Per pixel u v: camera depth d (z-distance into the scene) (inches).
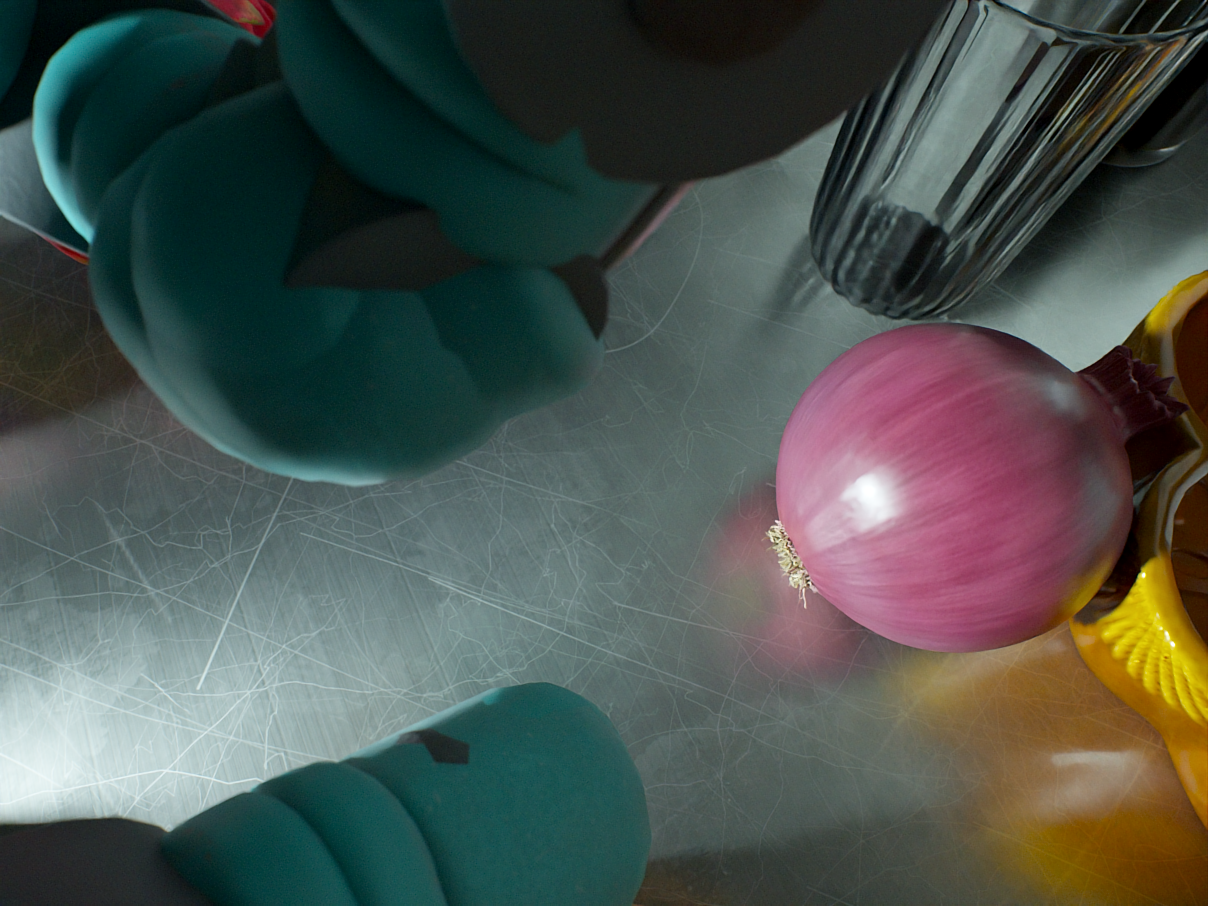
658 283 8.83
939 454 4.91
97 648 6.88
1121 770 6.77
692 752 6.70
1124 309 8.94
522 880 2.00
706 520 7.62
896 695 6.97
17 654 6.83
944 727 6.87
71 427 7.79
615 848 2.33
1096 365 5.97
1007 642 5.41
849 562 5.45
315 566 7.27
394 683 6.85
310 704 6.75
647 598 7.27
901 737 6.82
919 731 6.85
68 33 1.97
